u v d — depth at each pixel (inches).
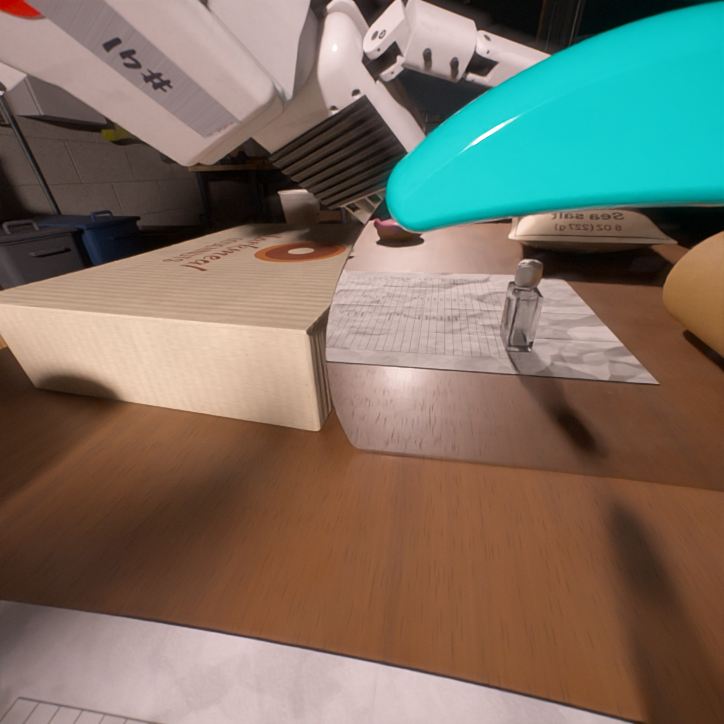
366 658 4.44
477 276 5.27
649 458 6.37
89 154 81.46
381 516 6.20
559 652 4.46
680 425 5.93
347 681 4.24
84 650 4.65
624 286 4.98
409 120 7.44
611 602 4.93
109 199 86.56
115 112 5.17
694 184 3.91
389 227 5.13
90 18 3.99
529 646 4.51
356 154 7.66
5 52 4.50
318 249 13.08
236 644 4.60
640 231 4.62
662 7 250.78
